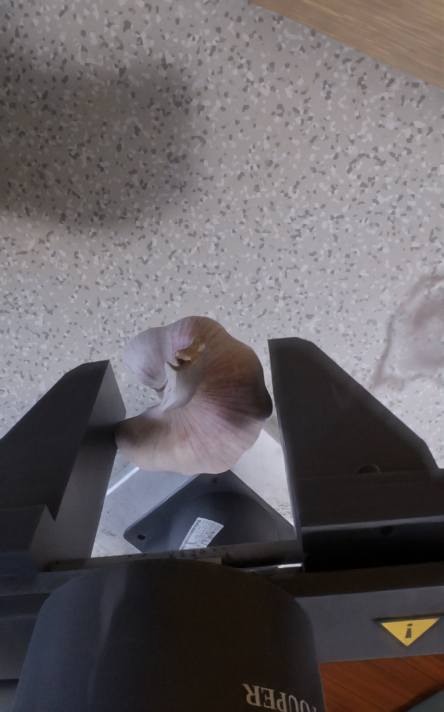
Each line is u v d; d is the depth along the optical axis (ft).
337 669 5.851
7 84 0.796
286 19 0.738
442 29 0.406
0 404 1.051
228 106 0.792
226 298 0.924
